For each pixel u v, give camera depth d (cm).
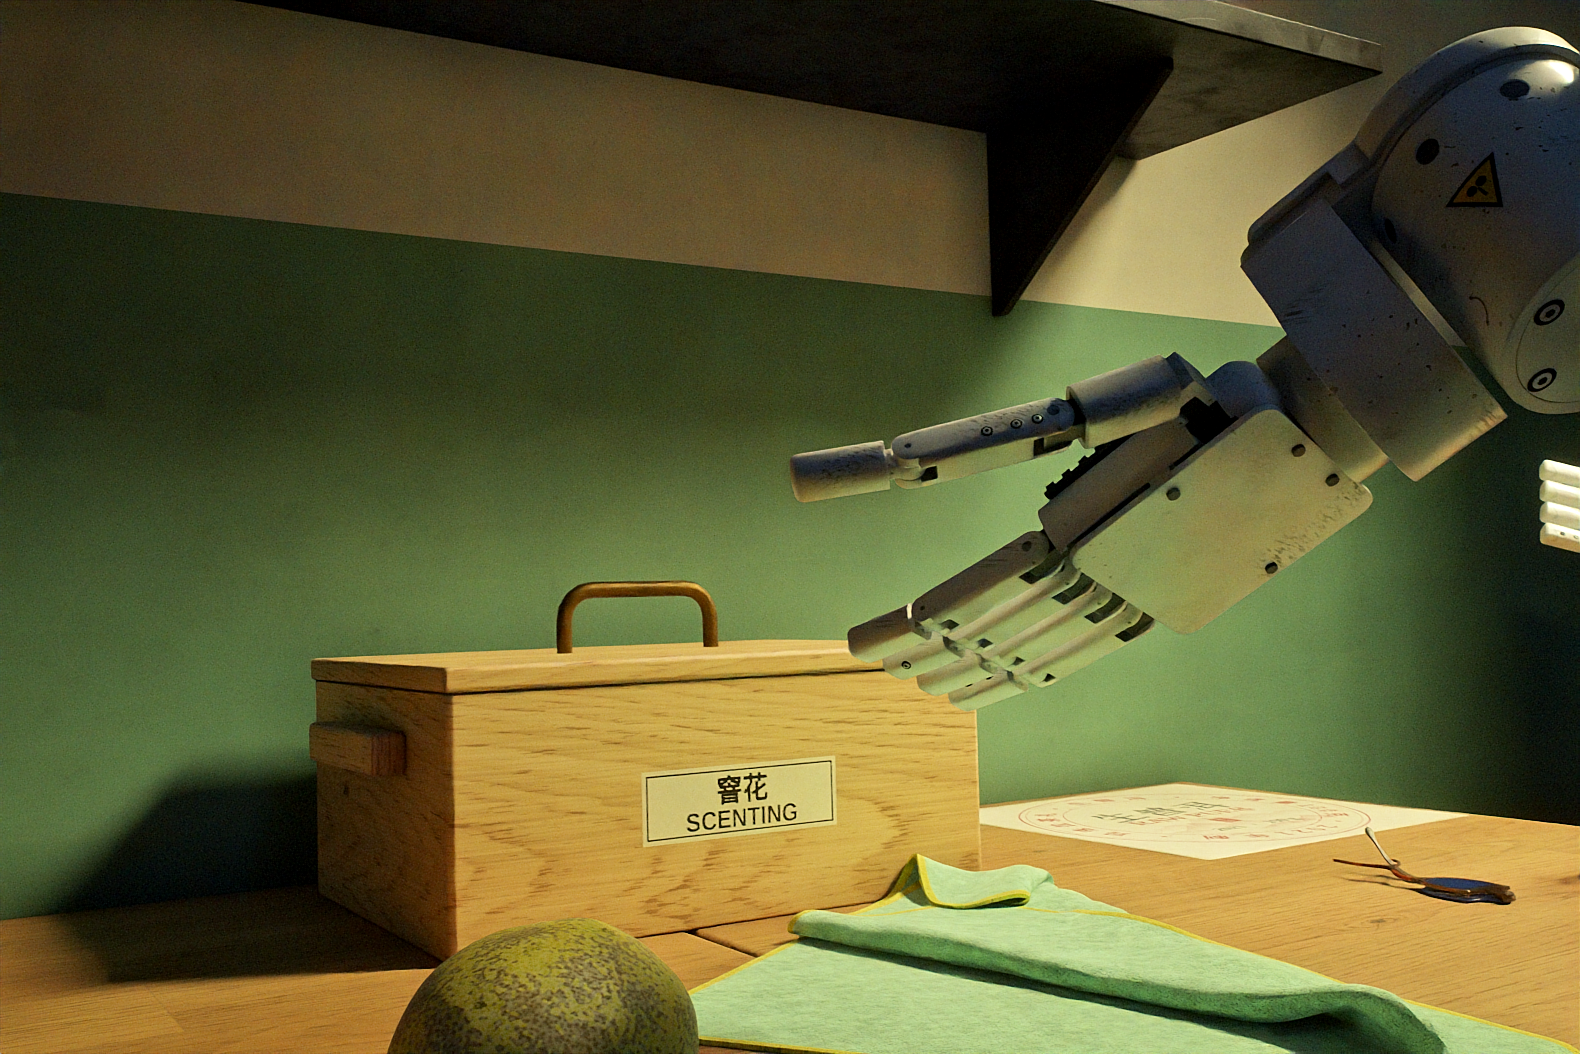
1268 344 136.0
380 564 93.1
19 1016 61.0
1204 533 50.4
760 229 108.7
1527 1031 53.4
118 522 85.4
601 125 102.6
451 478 95.7
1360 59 107.2
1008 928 69.7
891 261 114.7
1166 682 127.2
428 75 96.4
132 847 84.9
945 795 82.2
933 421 115.9
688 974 65.1
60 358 84.3
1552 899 75.5
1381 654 141.8
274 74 91.4
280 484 90.2
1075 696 121.8
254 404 89.7
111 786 84.5
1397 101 47.3
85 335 85.1
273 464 90.1
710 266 106.4
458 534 95.8
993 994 59.6
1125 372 46.3
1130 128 107.2
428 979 39.8
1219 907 75.9
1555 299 42.8
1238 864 87.7
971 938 63.6
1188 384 46.2
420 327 95.2
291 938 74.5
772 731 76.8
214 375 88.6
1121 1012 56.5
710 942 71.1
